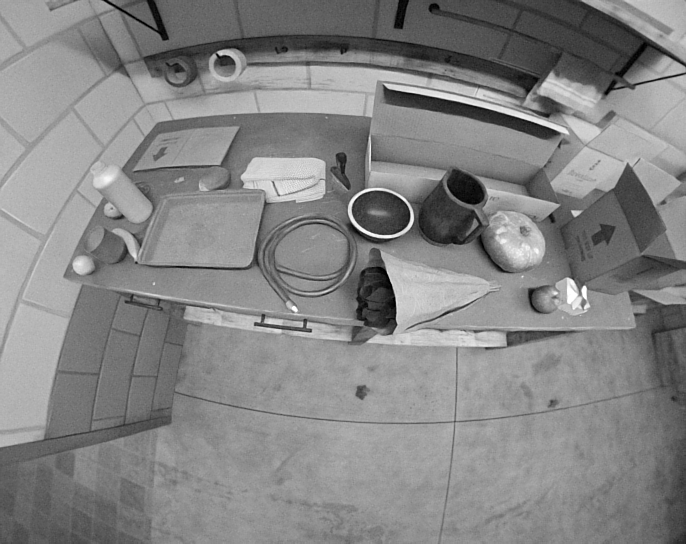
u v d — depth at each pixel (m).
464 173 0.481
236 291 0.549
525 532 0.823
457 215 0.478
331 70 0.673
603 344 1.320
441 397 1.238
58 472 0.880
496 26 0.396
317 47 0.583
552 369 1.272
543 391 1.216
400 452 1.114
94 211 0.665
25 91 0.317
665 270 0.363
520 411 1.175
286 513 0.955
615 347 1.302
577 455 1.004
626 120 0.539
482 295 0.515
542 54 0.468
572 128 0.542
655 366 1.201
